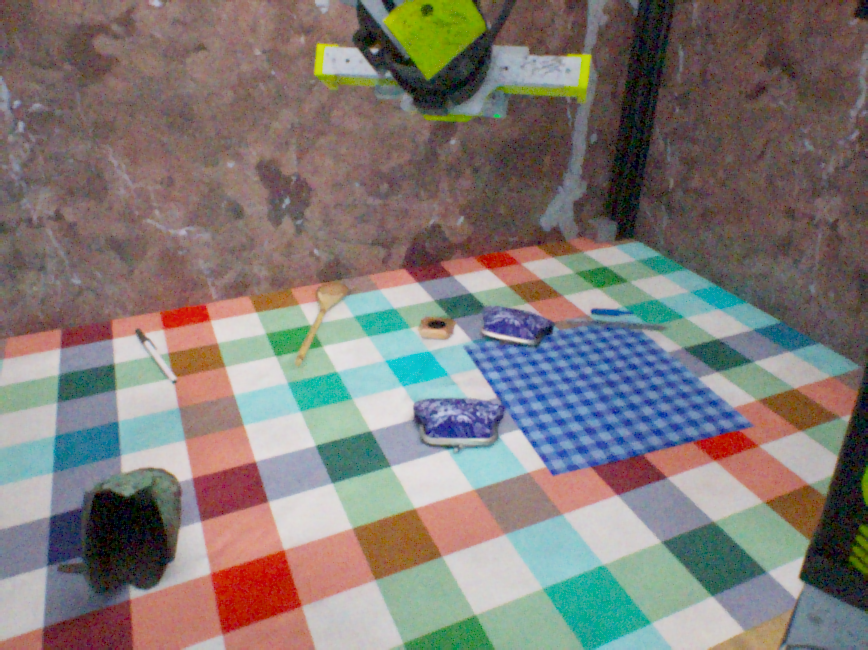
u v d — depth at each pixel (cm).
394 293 102.6
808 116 86.9
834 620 32.1
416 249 109.4
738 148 97.8
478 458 70.5
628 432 74.4
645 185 117.1
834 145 84.4
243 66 86.0
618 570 58.3
